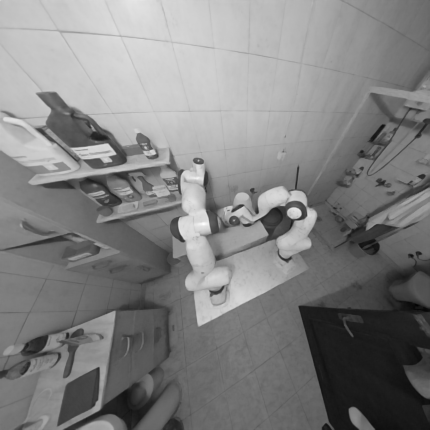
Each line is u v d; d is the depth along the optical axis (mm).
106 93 530
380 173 1777
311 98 923
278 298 1572
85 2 367
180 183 597
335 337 931
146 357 883
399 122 1457
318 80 845
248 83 710
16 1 319
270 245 1143
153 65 527
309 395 1080
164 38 486
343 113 1150
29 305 623
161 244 1529
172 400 937
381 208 1888
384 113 1382
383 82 1062
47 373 577
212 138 860
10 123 400
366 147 1787
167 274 1568
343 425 827
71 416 501
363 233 1599
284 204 633
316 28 638
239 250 1223
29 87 436
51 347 595
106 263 941
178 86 607
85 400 534
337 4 595
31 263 679
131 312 890
